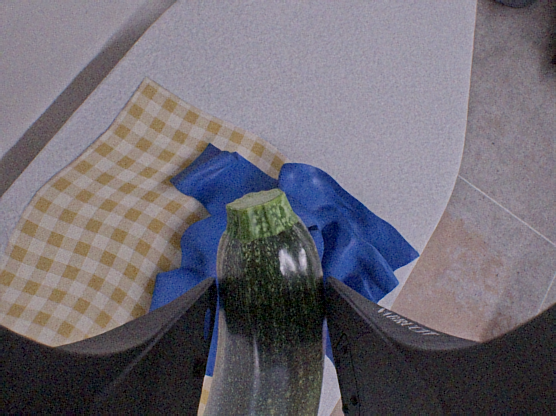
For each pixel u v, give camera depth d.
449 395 0.051
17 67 0.403
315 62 0.397
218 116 0.372
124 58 0.368
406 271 0.377
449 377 0.051
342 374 0.114
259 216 0.120
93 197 0.341
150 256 0.341
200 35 0.382
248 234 0.119
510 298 1.343
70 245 0.332
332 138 0.387
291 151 0.378
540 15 1.571
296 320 0.122
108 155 0.347
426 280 1.305
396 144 0.397
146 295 0.334
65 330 0.320
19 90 0.425
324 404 0.344
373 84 0.404
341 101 0.395
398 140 0.398
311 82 0.393
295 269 0.120
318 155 0.381
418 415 0.059
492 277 1.345
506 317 1.329
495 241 1.370
